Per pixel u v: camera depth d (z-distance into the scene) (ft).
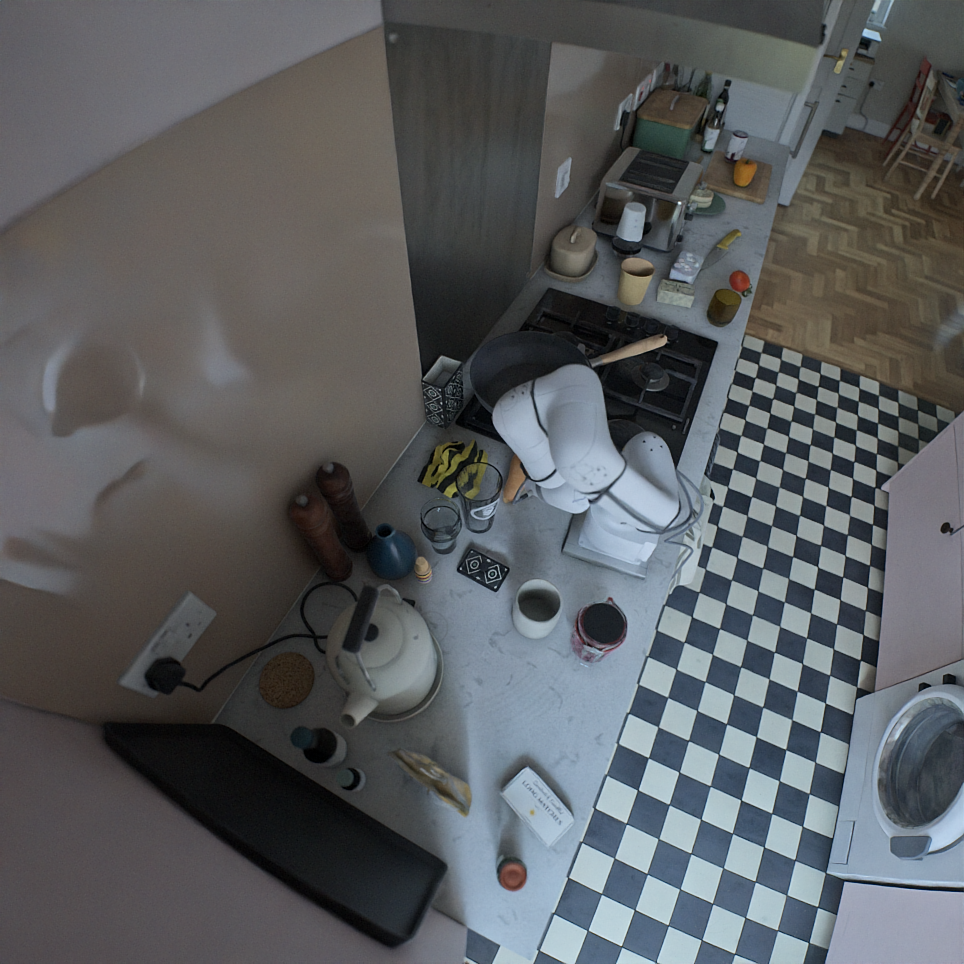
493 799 2.590
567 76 3.791
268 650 3.003
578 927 4.447
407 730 2.775
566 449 2.099
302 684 2.880
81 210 1.216
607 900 4.573
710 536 6.779
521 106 3.328
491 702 2.864
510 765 2.683
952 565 4.979
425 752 2.714
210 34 1.318
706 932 4.390
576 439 2.087
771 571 6.502
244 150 1.604
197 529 2.127
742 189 6.043
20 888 0.693
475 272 3.767
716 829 4.903
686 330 4.615
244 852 1.615
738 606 6.240
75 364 1.377
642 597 3.215
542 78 3.434
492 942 4.377
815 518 6.938
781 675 5.766
